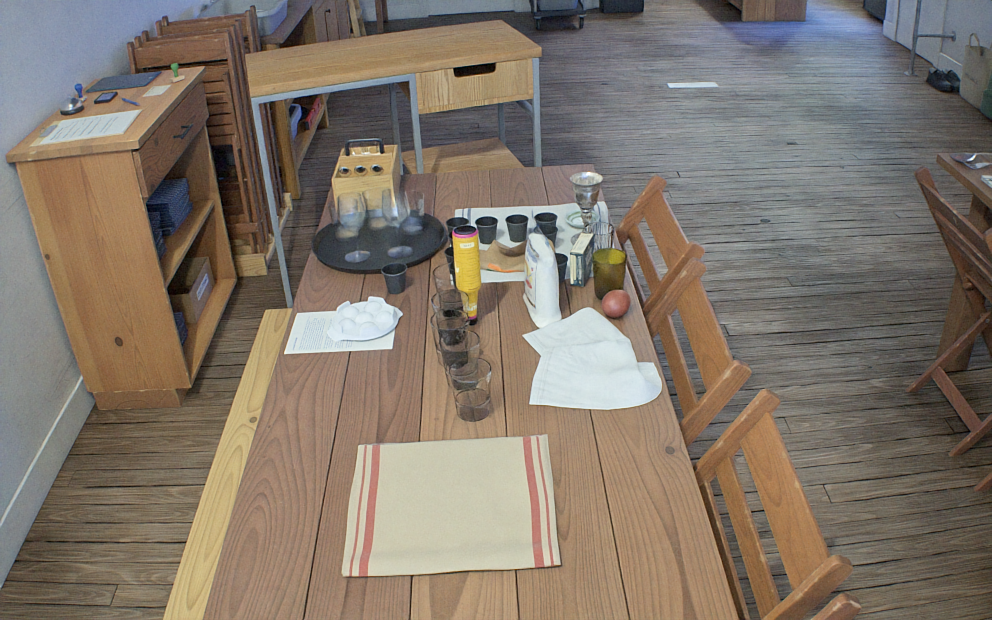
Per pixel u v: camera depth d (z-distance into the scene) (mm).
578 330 1874
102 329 2831
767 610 1355
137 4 3596
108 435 2876
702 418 1744
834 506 2434
